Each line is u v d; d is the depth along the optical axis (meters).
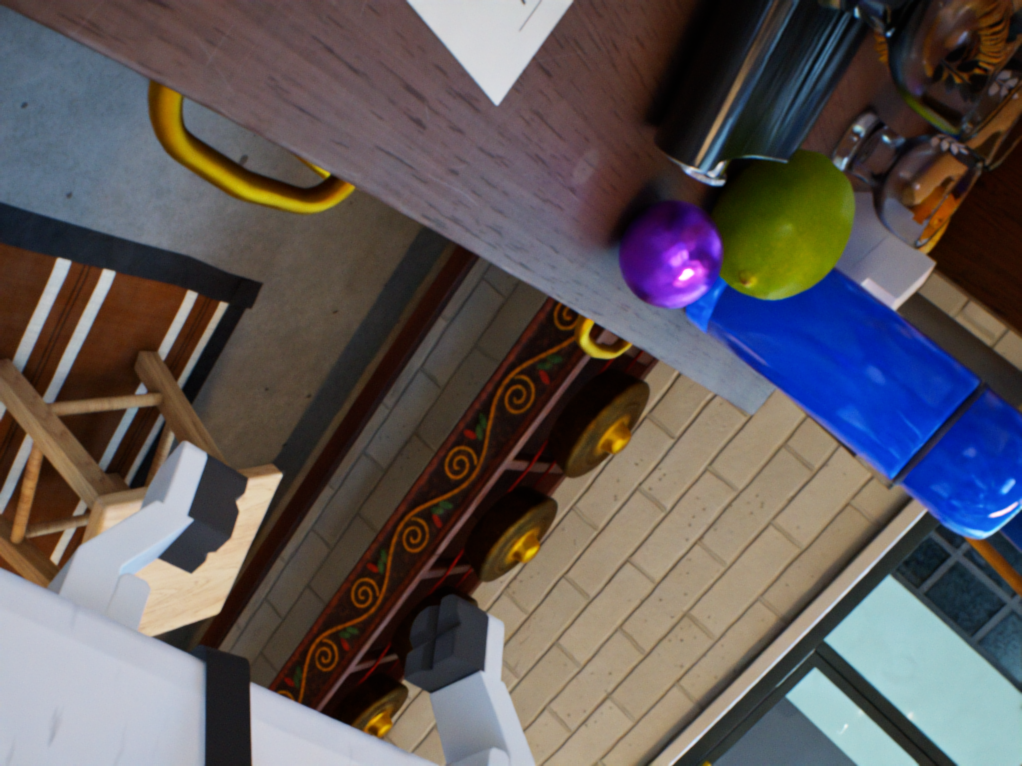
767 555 1.504
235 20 0.165
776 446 1.478
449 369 1.784
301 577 2.031
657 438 1.582
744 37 0.258
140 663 0.131
